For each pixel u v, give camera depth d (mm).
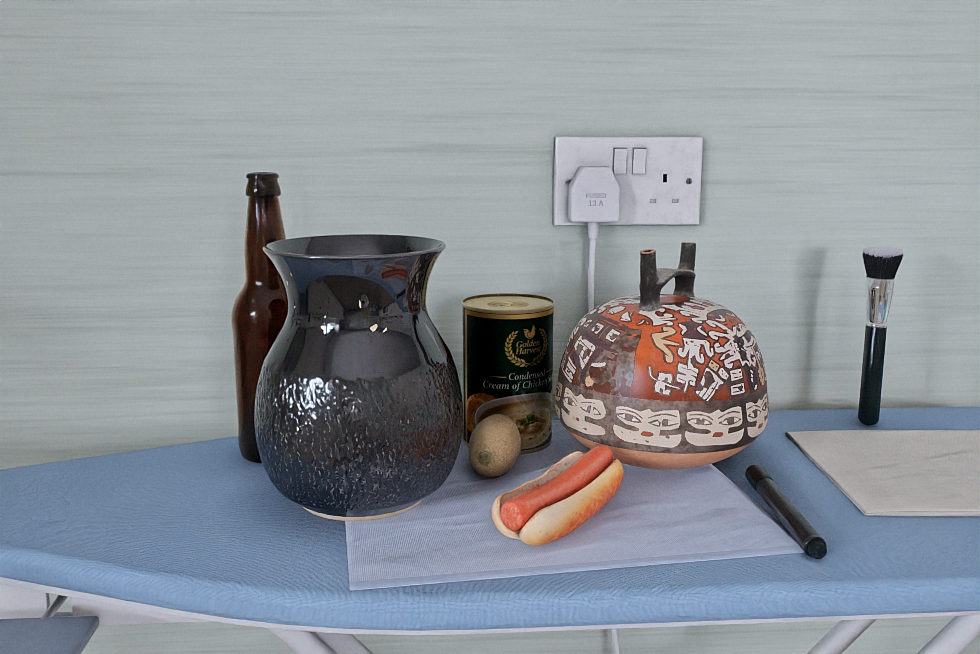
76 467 753
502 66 885
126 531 634
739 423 688
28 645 575
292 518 655
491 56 882
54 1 844
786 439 824
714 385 678
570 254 926
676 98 903
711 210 927
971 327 973
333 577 569
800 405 976
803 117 916
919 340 972
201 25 857
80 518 655
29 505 677
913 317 966
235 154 883
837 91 913
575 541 618
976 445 797
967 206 946
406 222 908
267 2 858
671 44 892
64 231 885
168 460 770
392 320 626
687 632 1020
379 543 615
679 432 676
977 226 951
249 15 859
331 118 883
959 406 990
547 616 549
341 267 599
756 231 935
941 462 756
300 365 617
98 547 610
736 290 946
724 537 625
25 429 921
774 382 969
